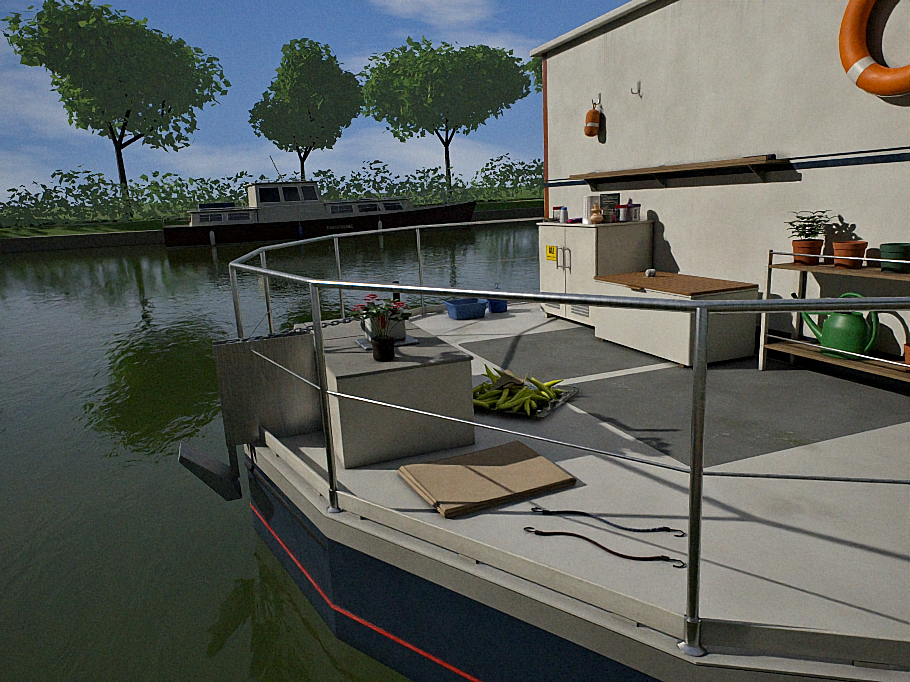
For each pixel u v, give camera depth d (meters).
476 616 1.733
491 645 1.720
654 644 1.411
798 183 3.316
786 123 3.340
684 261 4.163
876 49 2.881
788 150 3.348
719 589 1.589
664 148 4.208
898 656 1.305
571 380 3.377
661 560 1.720
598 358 3.784
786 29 3.279
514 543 1.837
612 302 1.330
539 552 1.785
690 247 4.096
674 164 4.139
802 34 3.201
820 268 3.024
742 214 3.675
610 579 1.648
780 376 3.261
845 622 1.457
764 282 3.288
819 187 3.210
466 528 1.933
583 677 1.550
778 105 3.372
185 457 2.602
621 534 1.857
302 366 2.742
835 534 1.809
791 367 3.405
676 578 1.640
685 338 3.443
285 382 2.730
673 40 4.018
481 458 2.386
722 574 1.648
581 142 5.088
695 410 1.270
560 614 1.553
